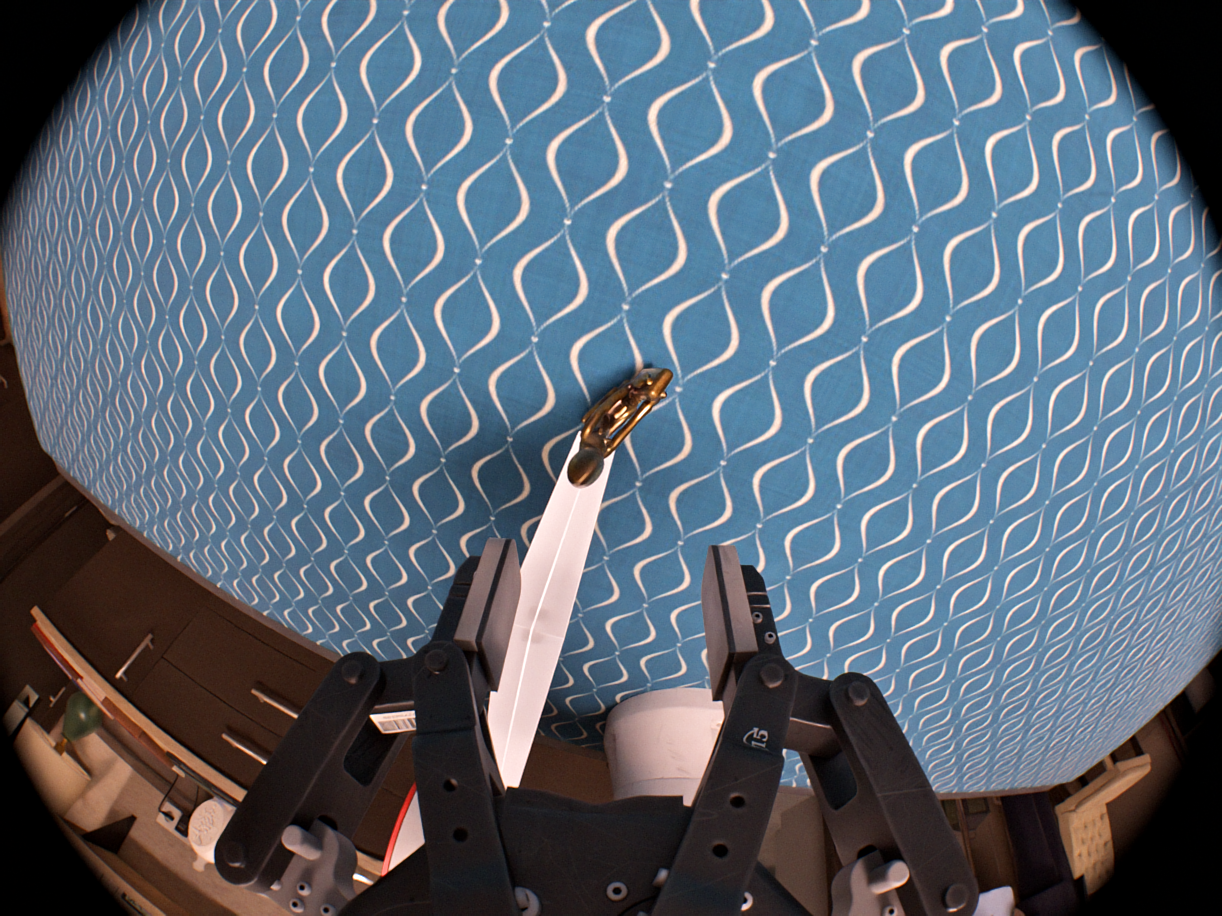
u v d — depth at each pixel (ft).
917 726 1.161
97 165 0.600
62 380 1.014
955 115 0.446
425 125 0.578
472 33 0.496
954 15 0.356
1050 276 0.522
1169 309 0.453
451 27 0.491
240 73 0.519
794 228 0.592
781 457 0.778
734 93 0.508
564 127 0.566
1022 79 0.374
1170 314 0.457
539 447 0.840
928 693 1.067
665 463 0.818
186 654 2.917
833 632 0.975
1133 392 0.560
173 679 2.682
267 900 2.420
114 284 0.780
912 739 1.205
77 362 0.949
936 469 0.737
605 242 0.647
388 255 0.695
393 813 2.713
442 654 0.300
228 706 2.784
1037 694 1.047
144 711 2.322
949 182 0.502
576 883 0.182
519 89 0.541
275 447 0.948
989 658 0.972
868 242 0.579
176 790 2.772
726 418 0.759
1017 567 0.813
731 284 0.650
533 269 0.682
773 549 0.878
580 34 0.488
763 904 0.165
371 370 0.810
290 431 0.916
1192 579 0.721
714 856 0.179
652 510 0.872
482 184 0.622
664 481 0.837
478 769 0.221
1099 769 5.092
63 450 1.240
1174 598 0.771
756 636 0.337
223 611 3.421
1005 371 0.622
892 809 0.196
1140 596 0.792
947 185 0.505
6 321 3.989
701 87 0.511
